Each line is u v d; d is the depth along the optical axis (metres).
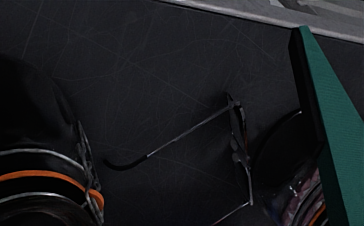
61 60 0.309
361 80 0.504
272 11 0.407
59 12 0.291
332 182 0.113
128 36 0.325
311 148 0.122
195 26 0.350
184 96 0.384
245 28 0.377
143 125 0.379
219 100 0.408
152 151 0.400
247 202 0.473
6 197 0.221
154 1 0.321
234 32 0.373
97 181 0.286
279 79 0.433
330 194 0.115
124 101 0.355
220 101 0.409
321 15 0.551
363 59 0.484
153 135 0.390
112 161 0.383
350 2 0.678
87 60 0.319
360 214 0.105
